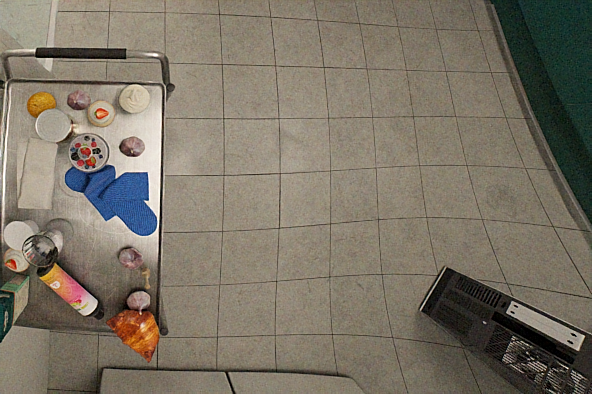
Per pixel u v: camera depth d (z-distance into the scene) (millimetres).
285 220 1520
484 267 1431
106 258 764
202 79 1706
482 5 1790
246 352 1360
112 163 823
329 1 1806
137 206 790
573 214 1490
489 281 1417
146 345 627
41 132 734
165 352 1370
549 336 1110
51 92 869
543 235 1466
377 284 1418
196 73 1714
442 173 1544
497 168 1545
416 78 1681
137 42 1760
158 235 776
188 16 1791
